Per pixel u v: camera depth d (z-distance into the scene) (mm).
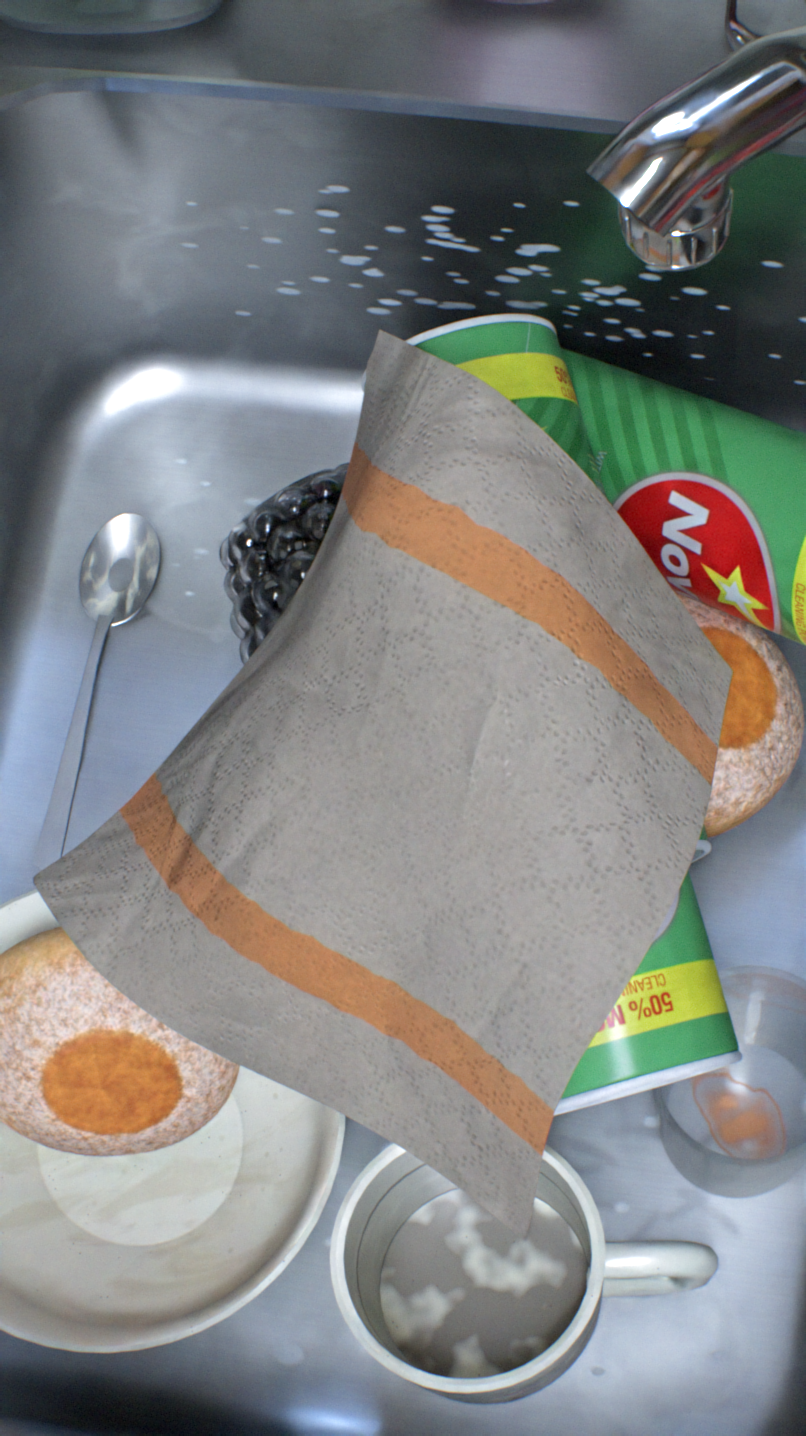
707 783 682
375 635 684
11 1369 792
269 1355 788
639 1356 777
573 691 661
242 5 760
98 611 880
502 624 663
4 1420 729
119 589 886
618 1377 775
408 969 678
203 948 720
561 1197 747
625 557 693
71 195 812
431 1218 793
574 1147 803
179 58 755
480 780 660
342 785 688
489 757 659
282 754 707
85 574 885
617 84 735
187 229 832
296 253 835
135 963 741
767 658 808
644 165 534
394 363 739
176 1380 788
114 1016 750
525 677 660
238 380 904
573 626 667
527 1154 663
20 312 850
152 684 873
